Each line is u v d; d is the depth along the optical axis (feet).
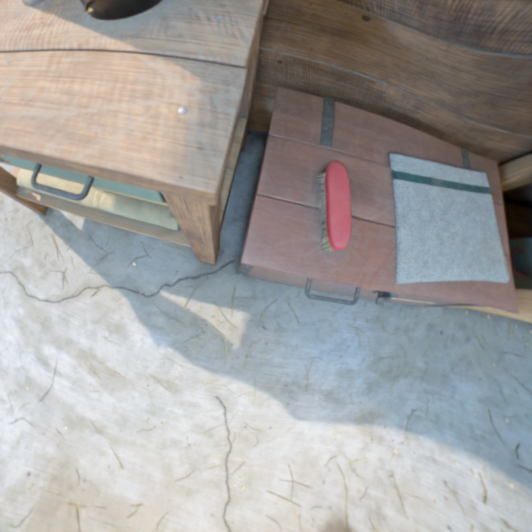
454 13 1.549
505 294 1.970
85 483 2.652
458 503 2.574
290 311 3.356
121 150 0.888
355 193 2.312
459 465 2.657
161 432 2.877
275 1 2.024
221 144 0.887
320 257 2.162
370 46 2.123
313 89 2.904
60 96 0.966
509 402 2.838
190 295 3.443
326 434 2.800
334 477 2.628
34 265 3.557
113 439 2.825
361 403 2.906
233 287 3.464
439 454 2.681
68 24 1.105
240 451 2.777
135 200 2.739
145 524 2.532
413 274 2.046
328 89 2.831
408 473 2.629
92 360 3.180
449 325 3.141
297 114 2.547
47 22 1.127
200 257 3.200
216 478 2.662
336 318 3.302
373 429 2.779
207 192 0.848
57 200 3.002
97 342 3.258
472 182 2.280
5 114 0.958
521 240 2.618
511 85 1.883
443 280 2.028
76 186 2.786
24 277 3.503
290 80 2.881
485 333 3.077
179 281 3.496
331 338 3.226
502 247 2.104
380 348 3.134
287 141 2.463
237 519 2.528
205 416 2.957
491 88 1.952
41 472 2.693
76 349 3.219
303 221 2.251
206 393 3.060
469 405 2.823
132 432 2.867
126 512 2.565
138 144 0.893
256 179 3.876
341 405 2.921
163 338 3.284
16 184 3.024
